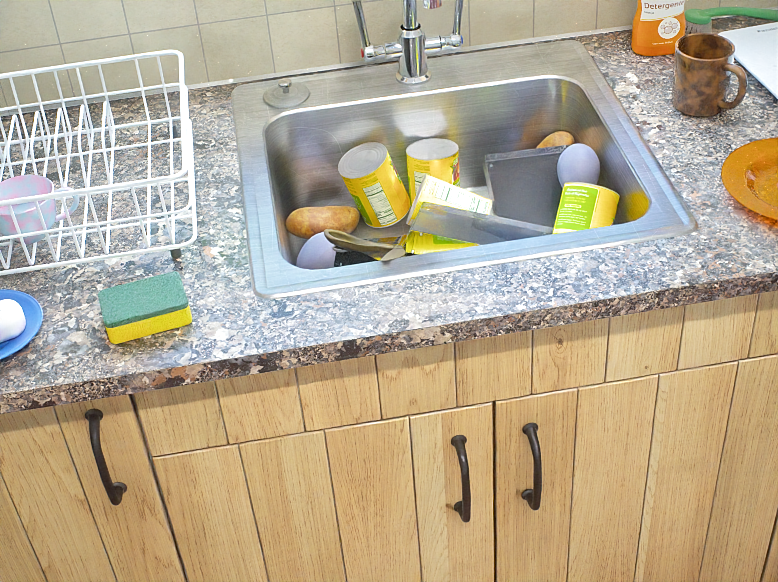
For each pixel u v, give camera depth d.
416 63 1.646
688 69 1.511
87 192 1.286
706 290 1.291
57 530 1.422
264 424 1.364
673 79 1.552
